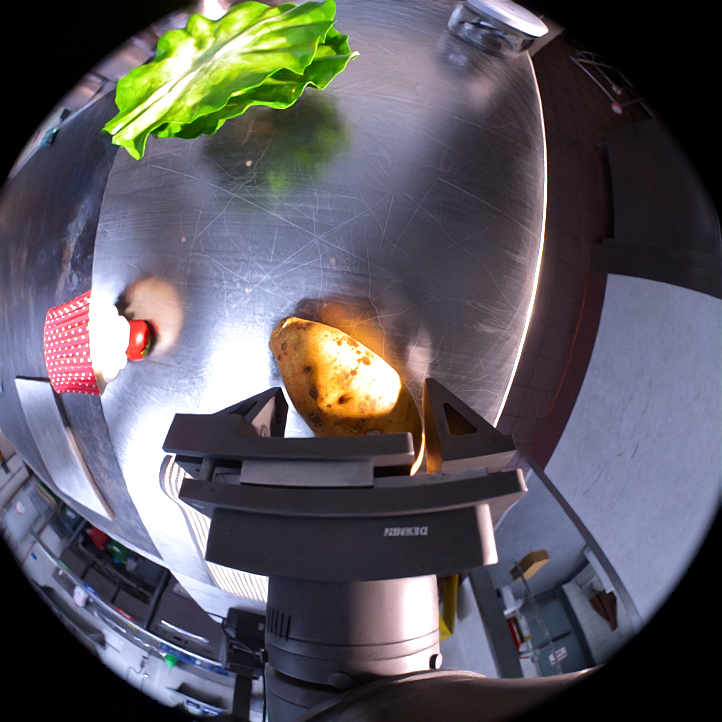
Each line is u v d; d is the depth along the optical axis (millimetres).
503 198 131
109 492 202
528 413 1203
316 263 143
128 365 158
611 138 554
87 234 124
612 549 506
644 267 596
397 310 151
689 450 306
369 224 137
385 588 53
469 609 1231
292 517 66
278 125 116
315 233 138
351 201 133
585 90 551
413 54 94
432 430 117
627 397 700
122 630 773
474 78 100
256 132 116
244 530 63
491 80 98
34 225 104
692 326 355
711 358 251
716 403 206
